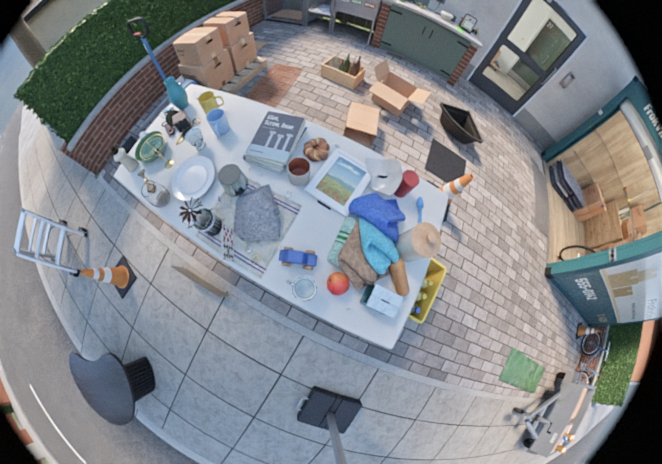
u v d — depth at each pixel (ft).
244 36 4.816
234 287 4.441
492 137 6.265
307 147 2.526
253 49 5.540
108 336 3.738
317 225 2.386
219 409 3.604
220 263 4.568
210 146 2.601
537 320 4.411
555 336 4.186
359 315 2.152
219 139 2.635
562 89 3.527
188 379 3.752
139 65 4.201
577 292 3.825
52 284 3.763
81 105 3.235
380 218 2.083
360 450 3.420
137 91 4.834
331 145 2.675
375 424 3.673
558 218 5.532
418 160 5.572
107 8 1.709
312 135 2.704
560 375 3.279
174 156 2.545
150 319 4.059
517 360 4.037
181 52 3.931
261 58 6.001
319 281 2.229
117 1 1.790
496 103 7.092
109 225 4.582
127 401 2.329
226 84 5.566
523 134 6.740
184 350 3.956
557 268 4.275
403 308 2.187
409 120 5.977
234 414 3.603
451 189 4.234
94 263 4.242
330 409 3.571
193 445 3.130
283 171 2.540
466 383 3.942
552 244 5.149
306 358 4.124
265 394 3.831
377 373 4.073
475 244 5.001
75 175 4.953
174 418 3.343
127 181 2.418
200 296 4.334
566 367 3.648
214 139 2.633
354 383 3.997
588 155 3.839
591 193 4.378
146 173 2.462
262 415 3.655
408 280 2.272
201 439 3.242
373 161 2.545
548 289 4.720
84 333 3.593
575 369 3.491
